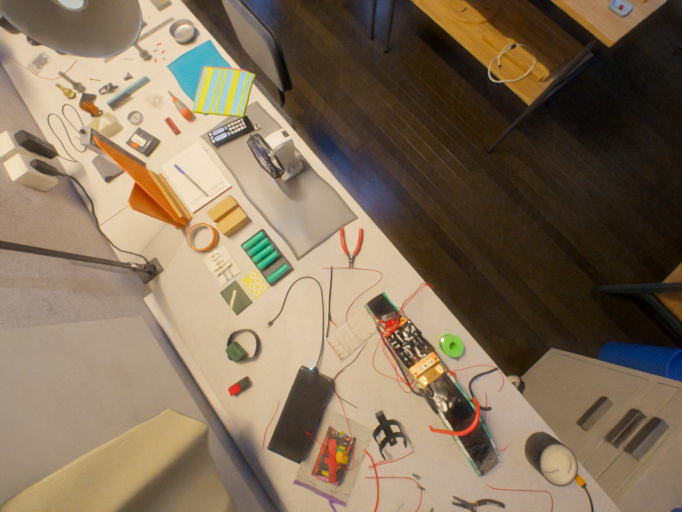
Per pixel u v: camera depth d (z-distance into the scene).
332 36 1.737
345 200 0.726
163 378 0.547
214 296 0.681
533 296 1.384
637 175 1.506
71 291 0.521
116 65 0.831
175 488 0.383
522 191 1.499
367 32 1.739
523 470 0.590
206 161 0.751
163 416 0.459
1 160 0.586
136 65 0.830
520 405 0.617
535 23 1.257
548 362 1.184
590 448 0.768
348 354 0.647
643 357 1.112
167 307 0.678
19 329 0.381
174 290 0.686
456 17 1.297
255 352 0.633
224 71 0.809
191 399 0.573
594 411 0.830
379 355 0.645
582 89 1.624
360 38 1.730
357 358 0.645
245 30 0.835
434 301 0.668
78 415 0.372
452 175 1.526
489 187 1.508
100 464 0.333
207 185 0.736
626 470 0.666
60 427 0.345
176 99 0.775
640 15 0.808
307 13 1.780
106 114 0.762
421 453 0.602
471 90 1.636
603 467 0.707
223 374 0.643
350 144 1.578
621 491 0.637
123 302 0.621
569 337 1.340
